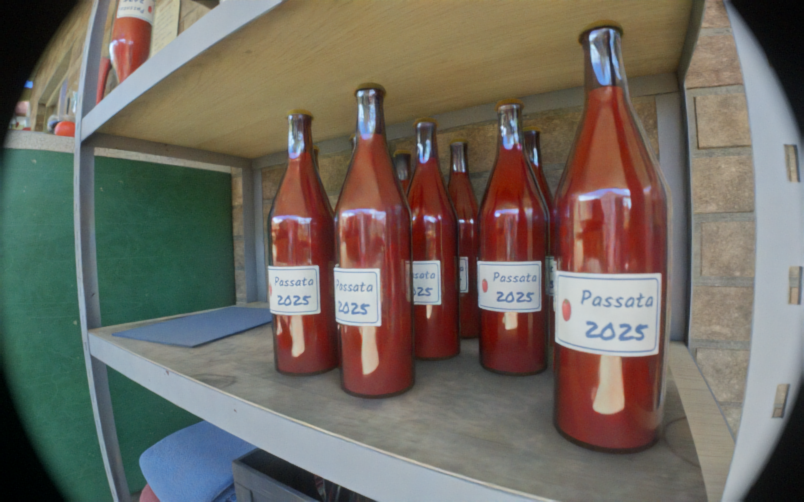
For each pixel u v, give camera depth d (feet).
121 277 2.406
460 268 1.655
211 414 1.155
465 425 0.893
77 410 2.111
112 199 2.346
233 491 1.666
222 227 3.104
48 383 1.965
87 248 1.964
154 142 2.285
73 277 2.137
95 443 2.188
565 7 1.049
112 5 5.056
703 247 1.454
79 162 1.829
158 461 1.822
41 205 1.958
